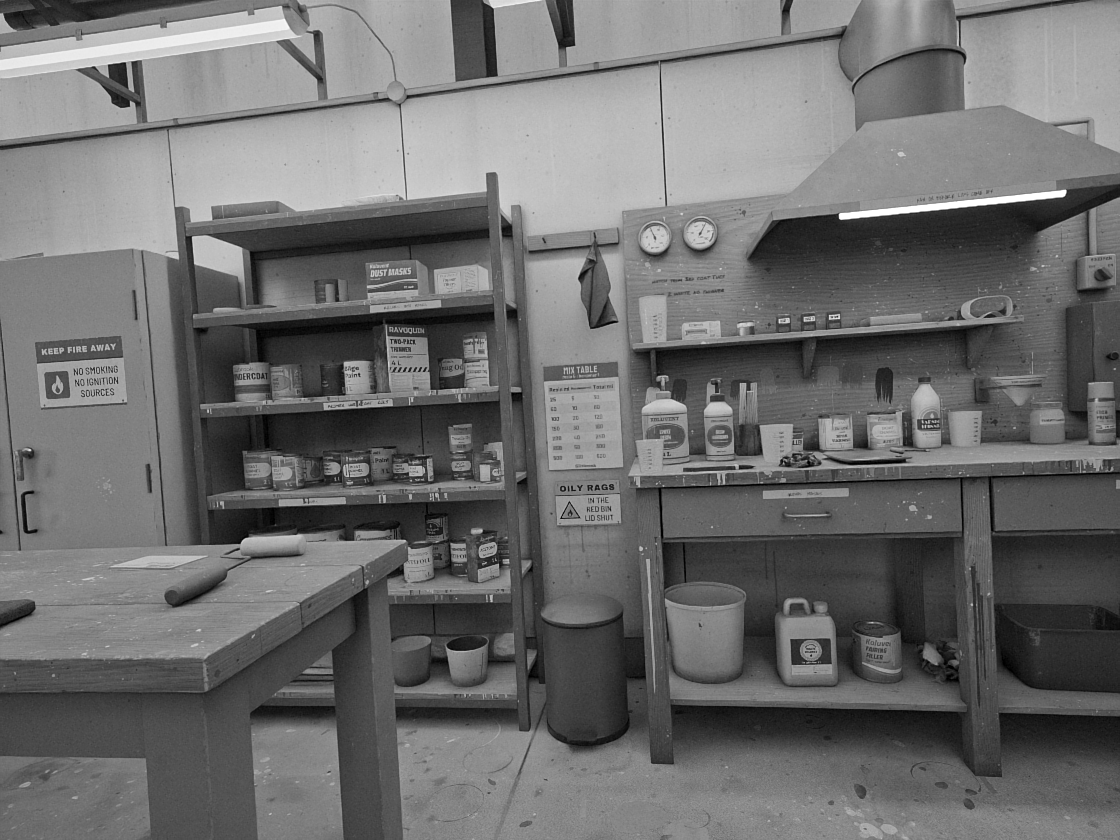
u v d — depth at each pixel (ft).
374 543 3.729
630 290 8.089
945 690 6.383
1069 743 6.468
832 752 6.495
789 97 7.784
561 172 8.240
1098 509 5.726
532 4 8.965
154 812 2.274
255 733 7.575
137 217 9.181
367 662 3.494
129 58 7.608
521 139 8.300
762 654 7.461
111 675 2.166
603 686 6.864
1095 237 7.225
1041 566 7.587
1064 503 5.764
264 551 3.493
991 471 5.775
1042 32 7.352
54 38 7.468
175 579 3.166
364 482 7.692
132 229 9.201
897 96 6.448
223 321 7.574
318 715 7.915
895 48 6.483
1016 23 7.387
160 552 3.846
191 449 7.889
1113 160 5.728
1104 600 7.503
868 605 7.896
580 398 8.311
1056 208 6.907
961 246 7.492
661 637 6.388
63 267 7.339
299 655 2.952
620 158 8.120
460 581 7.593
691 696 6.525
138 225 9.184
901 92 6.423
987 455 6.270
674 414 7.033
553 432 8.384
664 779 6.188
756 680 6.804
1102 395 6.548
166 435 7.508
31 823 6.156
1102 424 6.559
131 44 7.401
